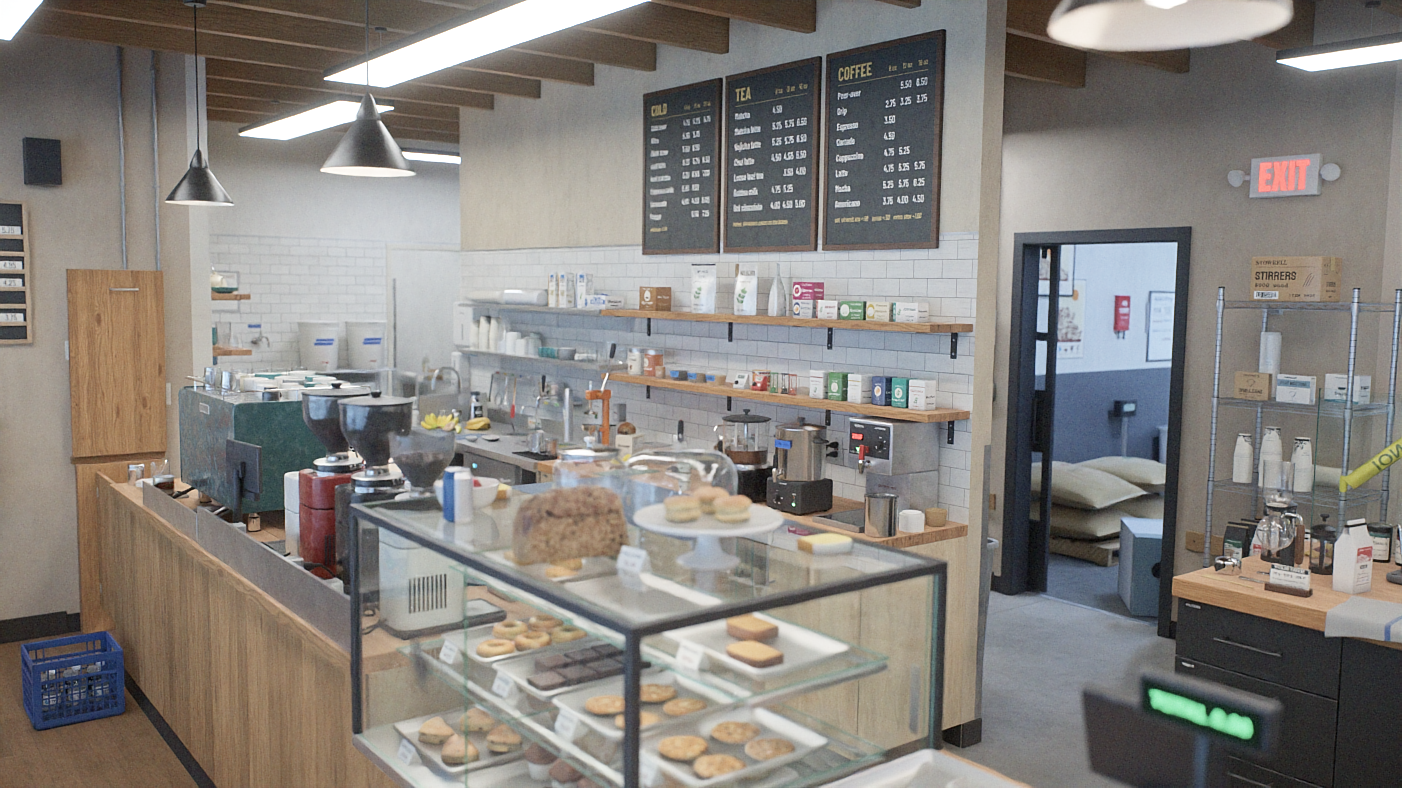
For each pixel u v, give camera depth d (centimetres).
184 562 405.8
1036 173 654.3
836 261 496.5
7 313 554.6
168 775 417.7
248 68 643.1
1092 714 154.8
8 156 550.7
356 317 918.5
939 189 448.1
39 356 565.5
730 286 555.1
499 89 673.8
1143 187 602.1
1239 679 338.5
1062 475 788.9
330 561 335.0
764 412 539.1
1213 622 344.1
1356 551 332.3
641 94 607.3
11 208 552.1
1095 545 770.6
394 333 1121.3
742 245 543.5
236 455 390.7
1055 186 644.7
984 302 440.5
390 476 316.5
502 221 736.6
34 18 525.6
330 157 314.7
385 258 929.5
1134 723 149.6
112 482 548.5
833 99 490.9
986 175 435.2
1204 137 574.5
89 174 572.7
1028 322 670.6
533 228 705.1
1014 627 617.2
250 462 383.3
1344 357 526.2
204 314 611.9
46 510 572.8
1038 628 616.1
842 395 470.6
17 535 565.8
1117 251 914.9
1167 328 968.3
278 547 383.8
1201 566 585.8
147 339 585.5
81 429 571.4
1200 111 575.5
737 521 211.1
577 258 665.8
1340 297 526.5
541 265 699.4
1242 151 559.5
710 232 562.5
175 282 601.6
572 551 216.9
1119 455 940.4
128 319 578.9
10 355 557.8
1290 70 539.7
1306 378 492.8
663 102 588.7
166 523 421.1
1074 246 874.7
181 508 405.8
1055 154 643.8
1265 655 332.0
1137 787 152.3
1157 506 816.2
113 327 575.1
